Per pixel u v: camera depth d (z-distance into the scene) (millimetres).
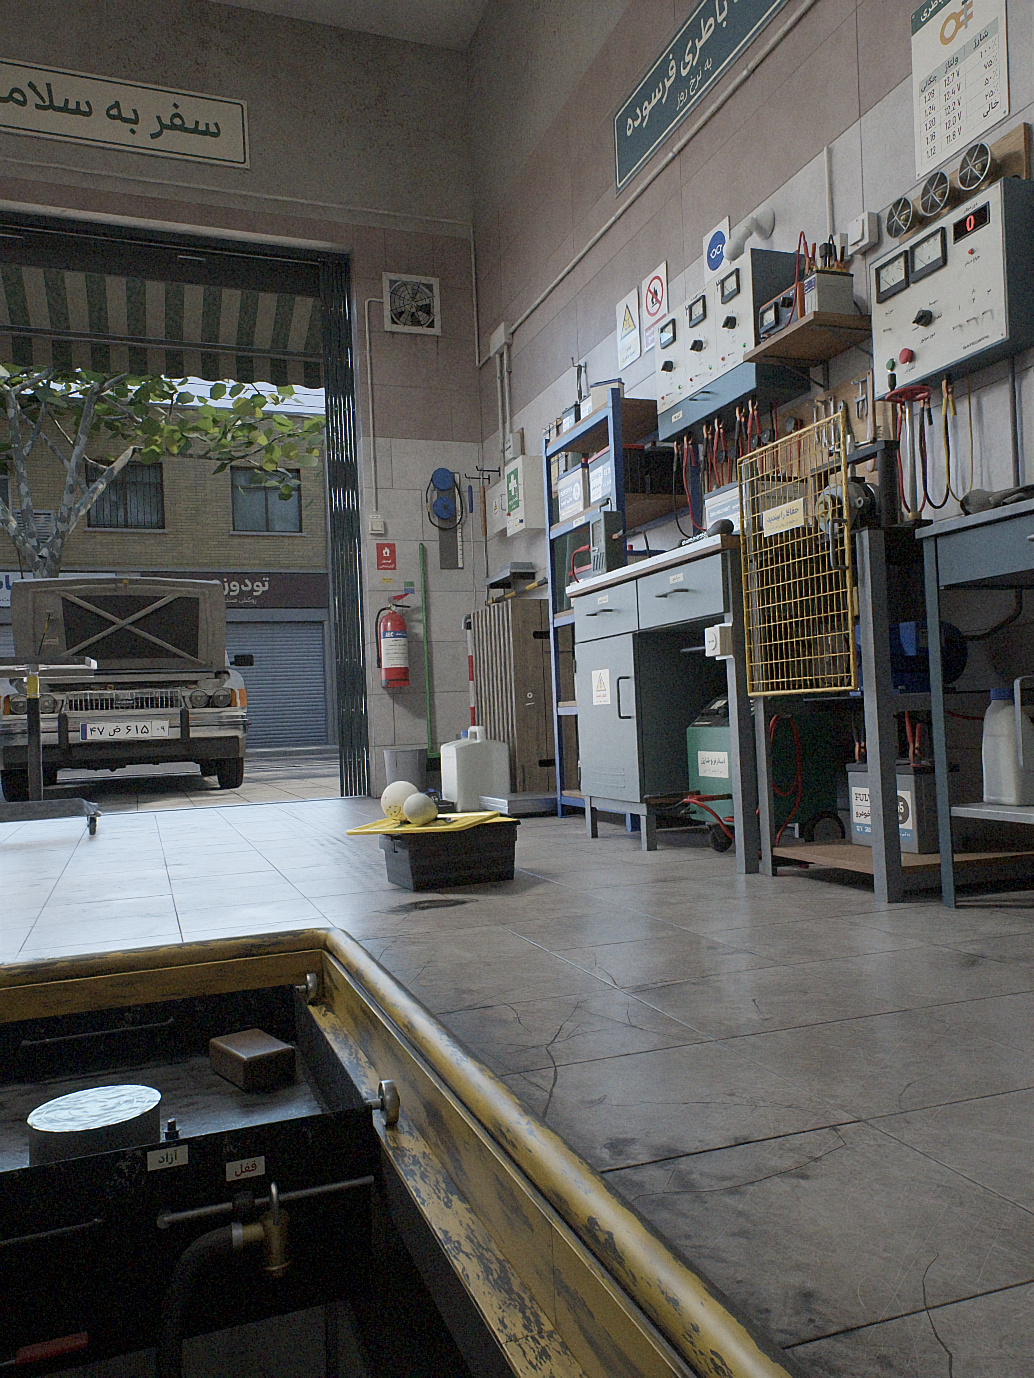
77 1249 1158
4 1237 1135
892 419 2834
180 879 2972
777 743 2847
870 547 2197
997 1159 956
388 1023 1466
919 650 2409
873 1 2898
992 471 2535
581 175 4724
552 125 5022
